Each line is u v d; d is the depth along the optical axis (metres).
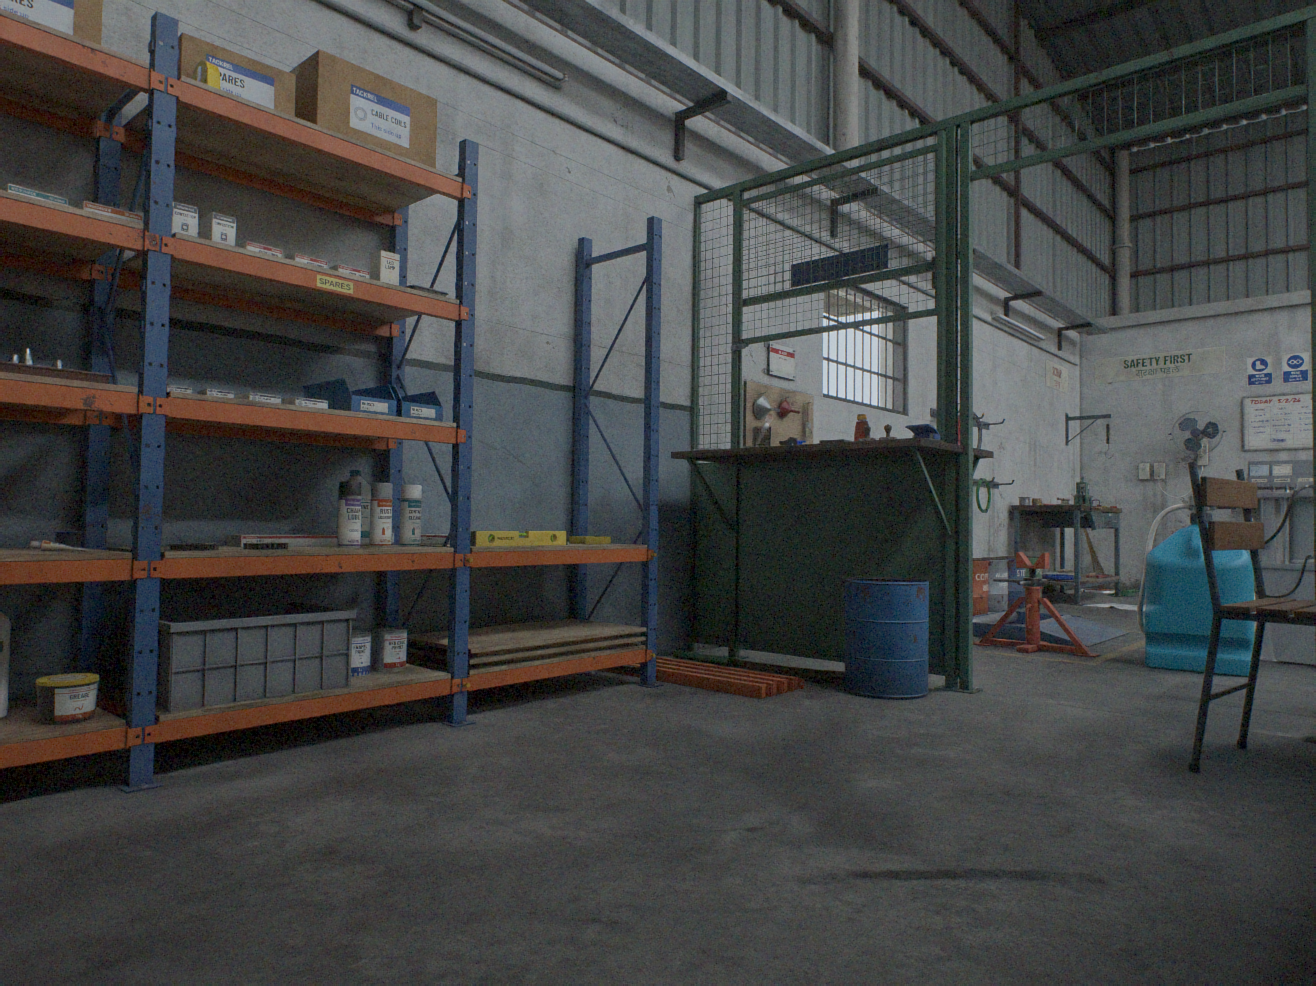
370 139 2.642
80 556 1.998
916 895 1.534
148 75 2.120
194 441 2.626
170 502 2.573
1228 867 1.681
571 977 1.243
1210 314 8.635
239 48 2.742
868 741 2.621
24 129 2.315
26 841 1.730
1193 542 4.024
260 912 1.434
